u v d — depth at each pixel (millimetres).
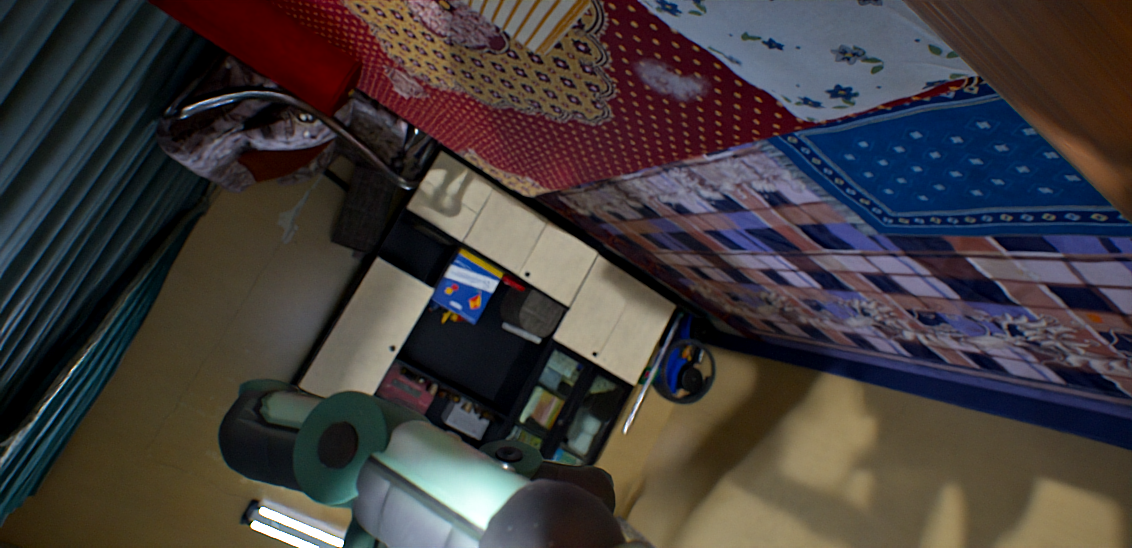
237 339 3781
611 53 1006
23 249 1984
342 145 3474
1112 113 206
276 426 84
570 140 1456
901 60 548
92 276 2663
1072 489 2377
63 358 2673
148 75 2096
